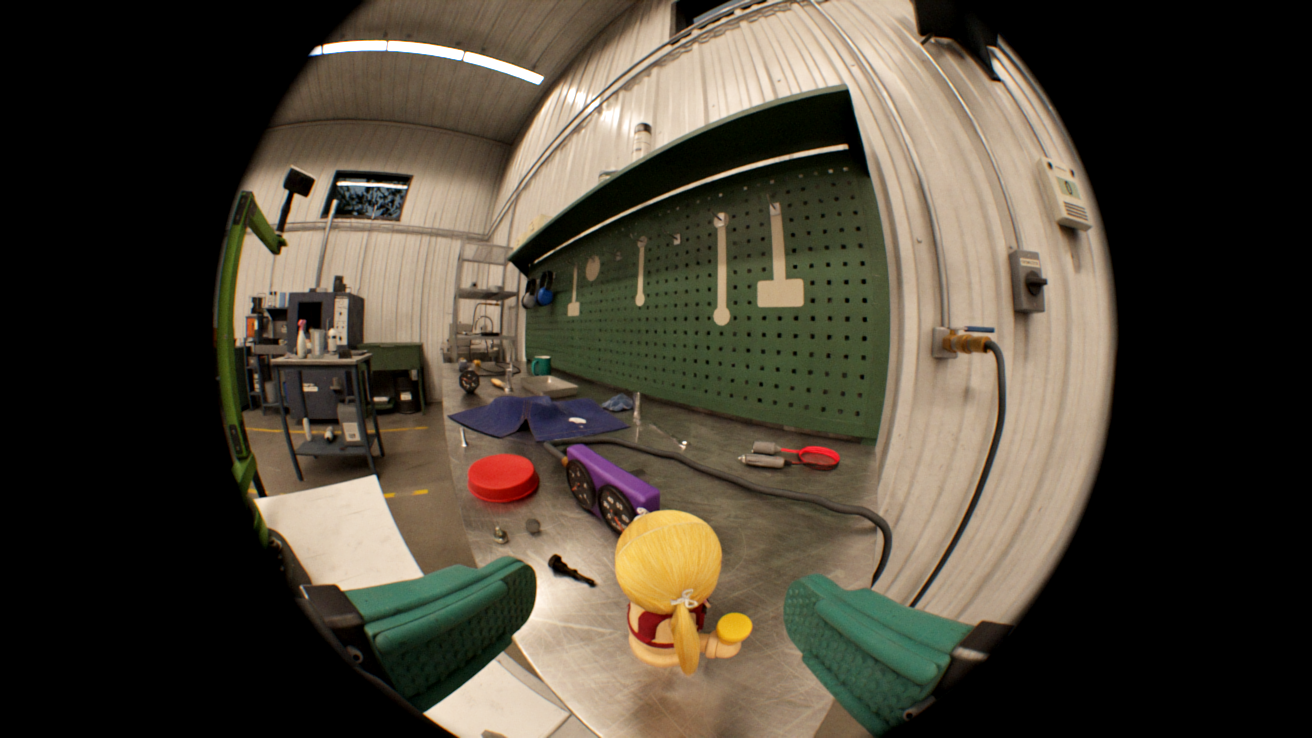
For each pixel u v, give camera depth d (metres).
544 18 1.066
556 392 0.774
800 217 0.494
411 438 1.646
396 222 2.158
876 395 0.394
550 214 1.521
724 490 0.322
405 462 1.253
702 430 0.566
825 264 0.466
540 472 0.338
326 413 1.025
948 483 0.269
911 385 0.361
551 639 0.087
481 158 2.997
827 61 0.377
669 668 0.075
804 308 0.502
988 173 0.167
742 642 0.093
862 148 0.331
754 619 0.114
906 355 0.372
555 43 1.489
